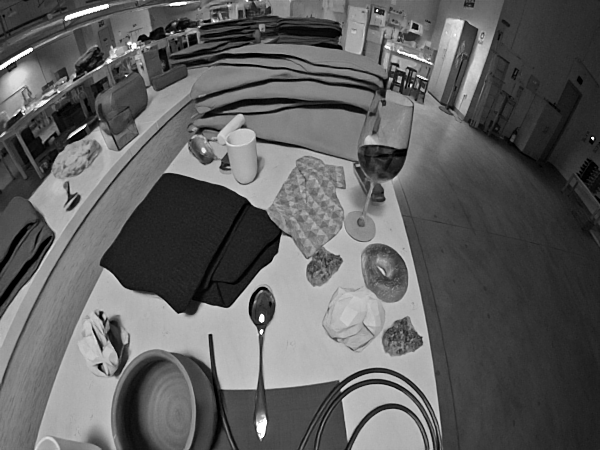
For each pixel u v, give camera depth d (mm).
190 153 560
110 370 195
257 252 350
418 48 4989
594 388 591
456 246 1493
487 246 1520
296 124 580
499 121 3505
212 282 320
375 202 465
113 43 6179
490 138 3476
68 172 332
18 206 207
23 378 126
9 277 138
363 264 356
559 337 946
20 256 165
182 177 421
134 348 246
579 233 1905
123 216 416
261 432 210
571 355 829
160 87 680
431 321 1118
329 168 532
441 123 3281
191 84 704
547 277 1325
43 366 173
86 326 189
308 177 464
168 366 221
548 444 538
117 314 270
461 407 809
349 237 411
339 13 4878
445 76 3810
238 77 507
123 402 154
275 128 571
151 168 509
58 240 229
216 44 853
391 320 313
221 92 538
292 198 454
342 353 282
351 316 255
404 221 1614
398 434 215
